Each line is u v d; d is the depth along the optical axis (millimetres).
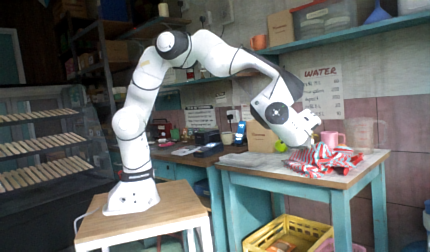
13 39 3119
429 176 1187
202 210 986
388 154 1245
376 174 1227
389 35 1215
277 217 1698
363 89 1321
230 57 924
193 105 2224
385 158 1215
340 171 1046
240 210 1598
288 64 1580
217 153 1600
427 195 1202
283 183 1145
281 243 1512
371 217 1381
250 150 1539
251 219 1666
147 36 2384
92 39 2960
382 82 1260
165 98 2468
